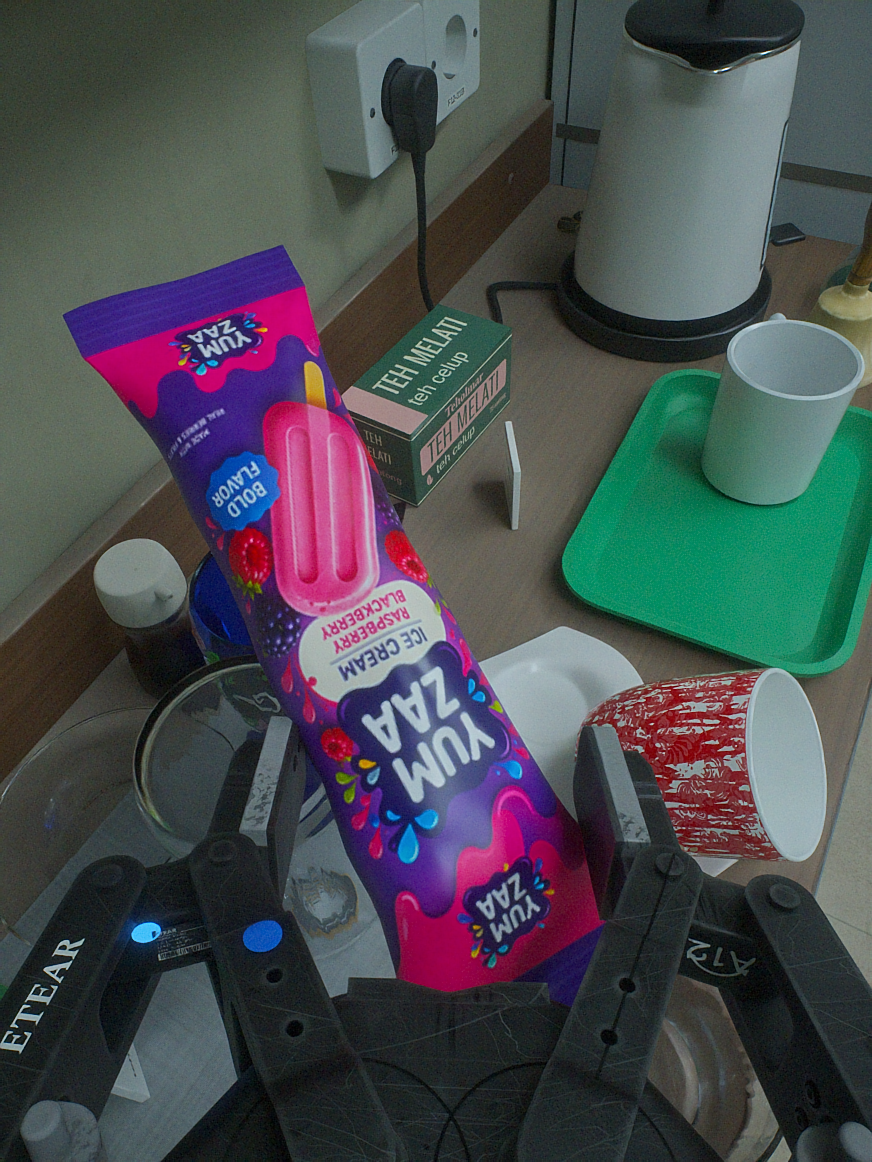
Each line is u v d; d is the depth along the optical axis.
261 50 0.477
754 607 0.512
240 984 0.116
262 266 0.212
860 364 0.498
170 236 0.467
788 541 0.543
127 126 0.416
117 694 0.504
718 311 0.648
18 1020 0.115
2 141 0.363
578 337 0.695
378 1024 0.117
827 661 0.464
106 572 0.427
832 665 0.463
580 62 0.790
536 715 0.459
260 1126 0.105
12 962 0.407
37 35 0.359
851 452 0.589
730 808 0.334
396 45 0.523
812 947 0.130
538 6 0.754
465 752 0.170
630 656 0.498
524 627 0.516
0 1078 0.108
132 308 0.201
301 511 0.180
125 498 0.495
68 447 0.458
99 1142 0.109
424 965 0.165
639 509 0.568
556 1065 0.105
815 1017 0.120
